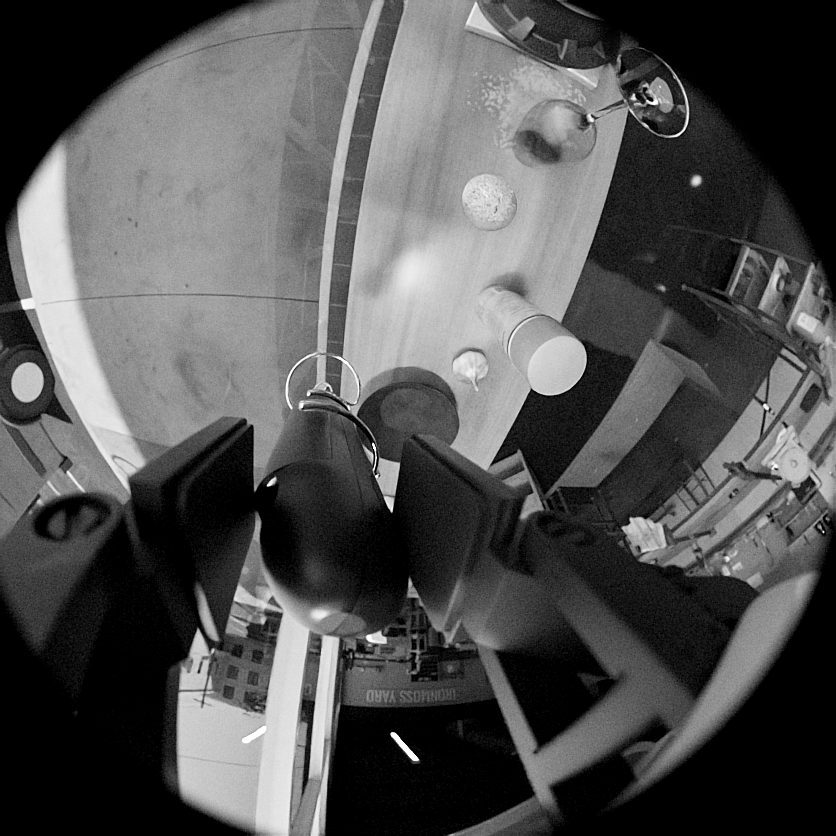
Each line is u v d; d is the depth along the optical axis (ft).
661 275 3.751
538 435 6.475
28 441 3.945
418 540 0.179
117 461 7.687
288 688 1.317
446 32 0.417
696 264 3.402
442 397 1.454
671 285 3.831
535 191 0.879
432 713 19.379
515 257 1.081
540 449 6.790
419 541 0.177
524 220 0.969
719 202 2.365
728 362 4.743
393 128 0.739
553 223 0.961
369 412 1.563
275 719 1.095
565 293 1.167
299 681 1.384
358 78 1.914
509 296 0.978
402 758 12.641
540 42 0.362
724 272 3.294
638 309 4.290
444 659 24.837
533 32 0.330
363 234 1.035
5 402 2.897
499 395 1.564
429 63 0.533
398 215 0.985
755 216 2.119
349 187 2.992
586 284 4.130
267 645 21.205
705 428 6.407
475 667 24.199
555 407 5.925
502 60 0.491
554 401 5.818
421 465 0.189
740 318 2.707
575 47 0.326
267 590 16.264
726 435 6.645
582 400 5.785
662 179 2.550
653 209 2.978
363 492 0.210
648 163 2.444
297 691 1.317
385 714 18.816
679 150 2.038
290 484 0.194
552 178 0.829
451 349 1.388
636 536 3.659
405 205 0.957
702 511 3.075
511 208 0.867
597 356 5.051
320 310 4.151
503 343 0.889
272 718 1.095
